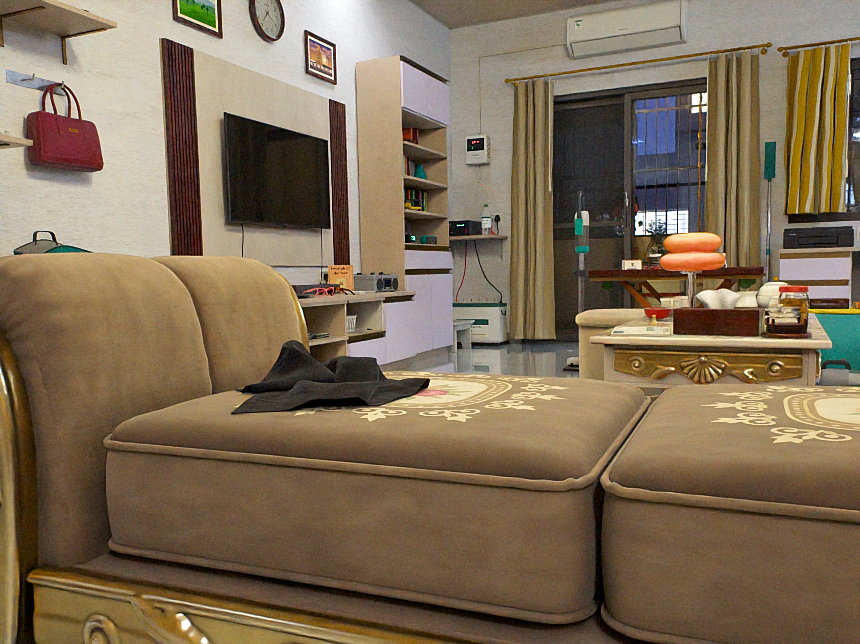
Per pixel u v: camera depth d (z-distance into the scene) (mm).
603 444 827
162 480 891
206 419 904
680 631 673
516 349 6138
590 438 804
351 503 792
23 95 2969
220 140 3959
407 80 5135
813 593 625
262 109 4273
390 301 4873
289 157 4391
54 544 936
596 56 6172
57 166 3021
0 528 927
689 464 679
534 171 6299
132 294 1052
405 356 5035
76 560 938
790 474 644
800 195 5481
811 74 5396
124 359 1013
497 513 729
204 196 3855
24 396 931
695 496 656
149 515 900
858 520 607
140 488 902
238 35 4115
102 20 2951
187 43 3768
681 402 938
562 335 6607
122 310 1025
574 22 6010
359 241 5316
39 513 943
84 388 954
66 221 3148
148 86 3541
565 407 910
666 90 6001
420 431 804
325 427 842
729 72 5705
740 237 5651
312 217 4613
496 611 735
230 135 3923
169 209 3663
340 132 5014
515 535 722
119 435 923
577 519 715
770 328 2056
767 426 769
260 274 1352
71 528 933
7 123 2909
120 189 3399
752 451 691
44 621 928
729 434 748
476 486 739
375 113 5177
